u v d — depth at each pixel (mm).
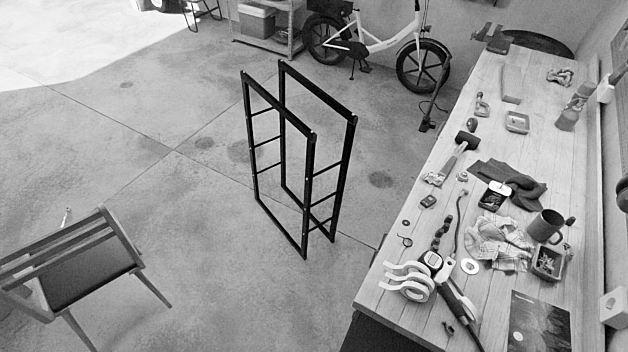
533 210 1244
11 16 4273
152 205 2317
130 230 2172
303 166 2638
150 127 2881
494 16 2936
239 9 3737
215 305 1867
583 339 929
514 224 1159
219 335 1759
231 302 1883
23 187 2372
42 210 2245
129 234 2151
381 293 1009
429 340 921
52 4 4582
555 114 1694
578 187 1347
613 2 2333
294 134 2896
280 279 1991
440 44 2991
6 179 2416
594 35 2427
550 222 1162
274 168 2610
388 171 2641
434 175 1336
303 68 3659
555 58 2122
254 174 2158
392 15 3377
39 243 1067
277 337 1766
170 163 2599
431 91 3285
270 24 3823
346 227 2264
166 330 1762
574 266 1097
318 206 2376
